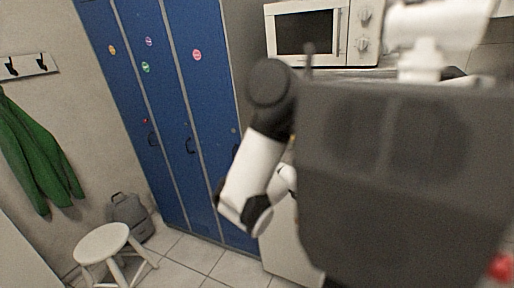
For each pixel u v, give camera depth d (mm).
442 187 211
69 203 1452
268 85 408
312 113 266
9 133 1209
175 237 1930
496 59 1062
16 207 1376
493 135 185
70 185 1521
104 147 1753
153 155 1607
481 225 204
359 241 292
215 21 961
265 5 1003
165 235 1958
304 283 1431
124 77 1365
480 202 198
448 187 208
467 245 219
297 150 287
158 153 1570
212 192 1509
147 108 1406
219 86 1102
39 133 1304
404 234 251
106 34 1266
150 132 1480
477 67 1100
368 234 280
